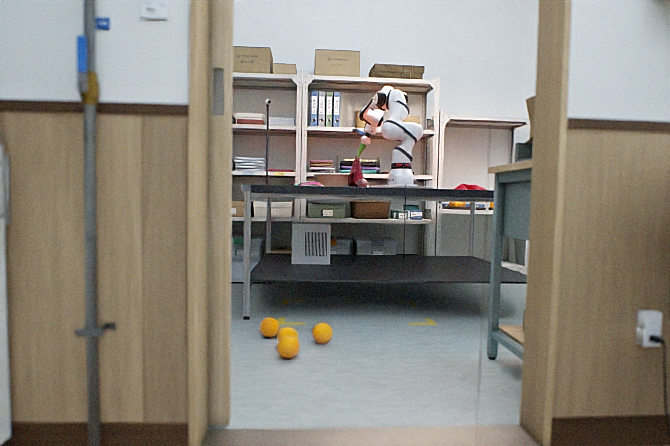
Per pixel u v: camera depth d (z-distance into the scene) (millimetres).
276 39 4248
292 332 2040
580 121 1197
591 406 1256
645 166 1223
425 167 4412
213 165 1283
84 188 1081
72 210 1135
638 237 1234
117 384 1169
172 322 1168
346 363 1885
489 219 4484
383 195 2481
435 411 1466
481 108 4411
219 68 1267
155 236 1152
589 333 1242
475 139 4426
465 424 1383
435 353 2031
